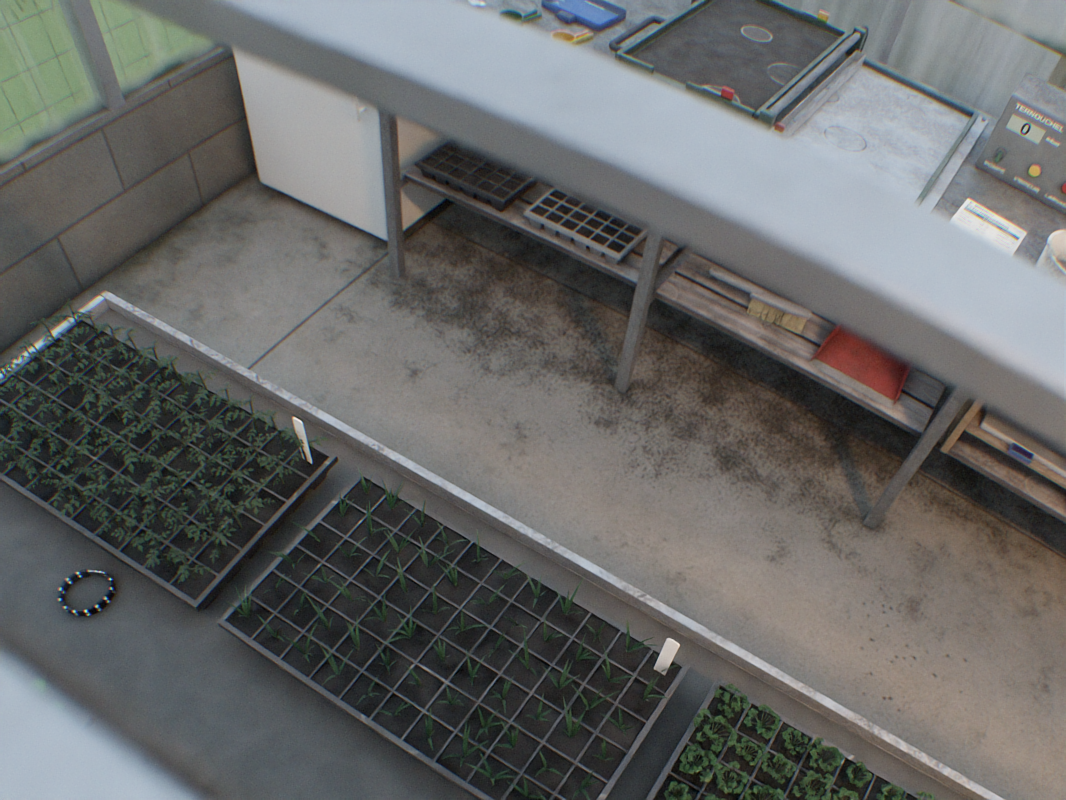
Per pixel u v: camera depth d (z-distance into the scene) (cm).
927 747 207.2
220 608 109.1
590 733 105.1
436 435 226.1
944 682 216.7
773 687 117.2
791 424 248.8
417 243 260.2
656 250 197.8
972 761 207.4
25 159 192.0
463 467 222.7
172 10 35.1
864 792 107.3
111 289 233.0
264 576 107.1
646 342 254.7
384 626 106.9
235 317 234.8
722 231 31.6
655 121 32.6
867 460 247.4
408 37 33.2
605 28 180.7
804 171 32.6
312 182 246.4
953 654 221.1
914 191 166.1
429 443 224.6
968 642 223.7
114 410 112.5
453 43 33.4
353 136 223.6
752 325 214.2
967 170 176.9
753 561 223.9
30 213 201.4
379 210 242.9
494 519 120.4
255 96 227.9
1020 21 278.8
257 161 250.2
